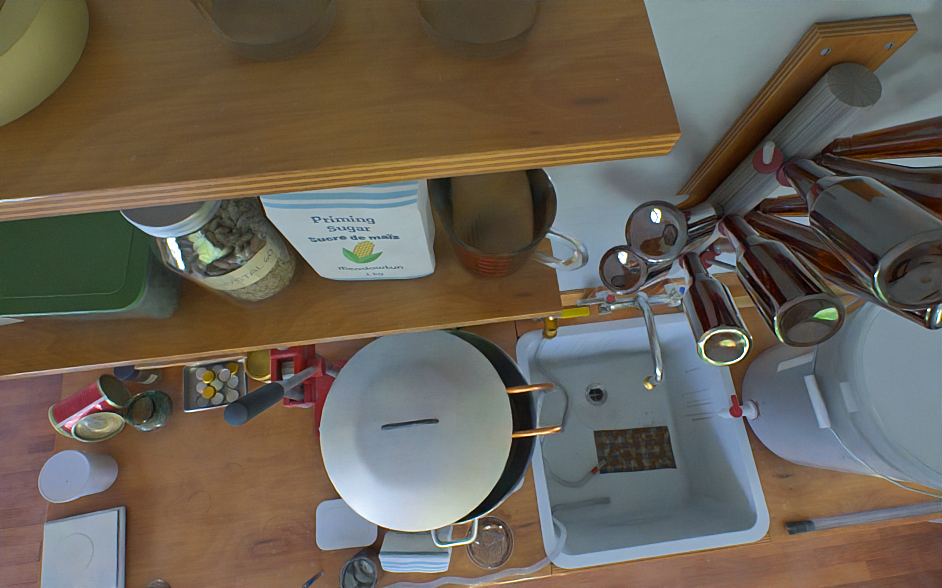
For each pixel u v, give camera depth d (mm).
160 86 228
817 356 904
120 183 213
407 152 221
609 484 1381
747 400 1133
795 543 1862
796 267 1159
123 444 1106
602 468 1392
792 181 519
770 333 1213
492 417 746
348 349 1180
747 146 579
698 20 410
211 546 1049
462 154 221
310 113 226
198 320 511
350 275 507
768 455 1128
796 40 448
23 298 432
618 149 232
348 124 224
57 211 223
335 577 1037
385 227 402
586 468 1393
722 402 1179
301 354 797
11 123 221
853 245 1079
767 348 1202
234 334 508
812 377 865
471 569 1046
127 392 1136
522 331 1202
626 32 243
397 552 893
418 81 232
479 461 728
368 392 763
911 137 471
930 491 1112
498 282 531
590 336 1226
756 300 1223
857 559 1851
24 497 1854
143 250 448
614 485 1380
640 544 1068
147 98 226
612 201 719
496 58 237
